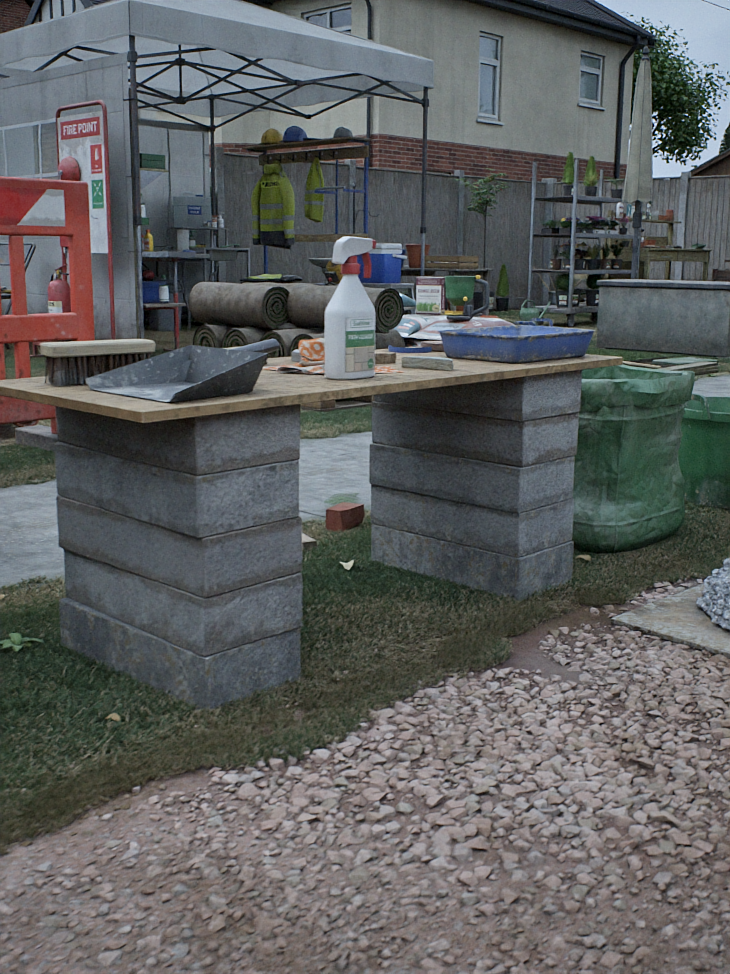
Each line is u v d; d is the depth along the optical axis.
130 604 1.891
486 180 13.974
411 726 1.743
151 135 10.796
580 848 1.393
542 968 1.154
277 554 1.833
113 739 1.660
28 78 8.048
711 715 1.804
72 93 7.681
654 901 1.274
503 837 1.419
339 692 1.855
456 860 1.364
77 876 1.308
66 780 1.534
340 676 1.918
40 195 3.879
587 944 1.187
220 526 1.734
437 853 1.365
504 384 2.294
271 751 1.631
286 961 1.159
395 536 2.584
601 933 1.215
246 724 1.730
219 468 1.719
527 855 1.376
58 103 7.813
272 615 1.845
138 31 7.118
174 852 1.373
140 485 1.802
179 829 1.429
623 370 3.033
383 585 2.460
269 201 10.507
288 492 1.827
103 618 1.945
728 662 2.028
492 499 2.362
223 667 1.784
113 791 1.514
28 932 1.206
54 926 1.214
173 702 1.784
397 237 13.746
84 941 1.183
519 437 2.297
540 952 1.178
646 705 1.837
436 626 2.187
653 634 2.161
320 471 3.784
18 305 3.888
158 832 1.420
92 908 1.252
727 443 3.177
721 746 1.682
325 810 1.479
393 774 1.579
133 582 1.874
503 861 1.363
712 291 8.069
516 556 2.347
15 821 1.419
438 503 2.478
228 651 1.788
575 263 11.644
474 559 2.428
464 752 1.649
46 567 2.599
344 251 1.929
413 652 2.049
